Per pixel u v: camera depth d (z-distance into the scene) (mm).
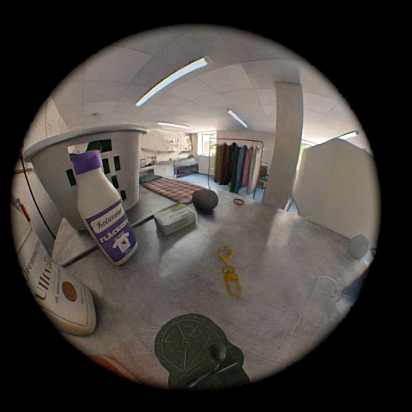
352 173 238
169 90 1040
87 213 96
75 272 111
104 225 118
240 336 67
